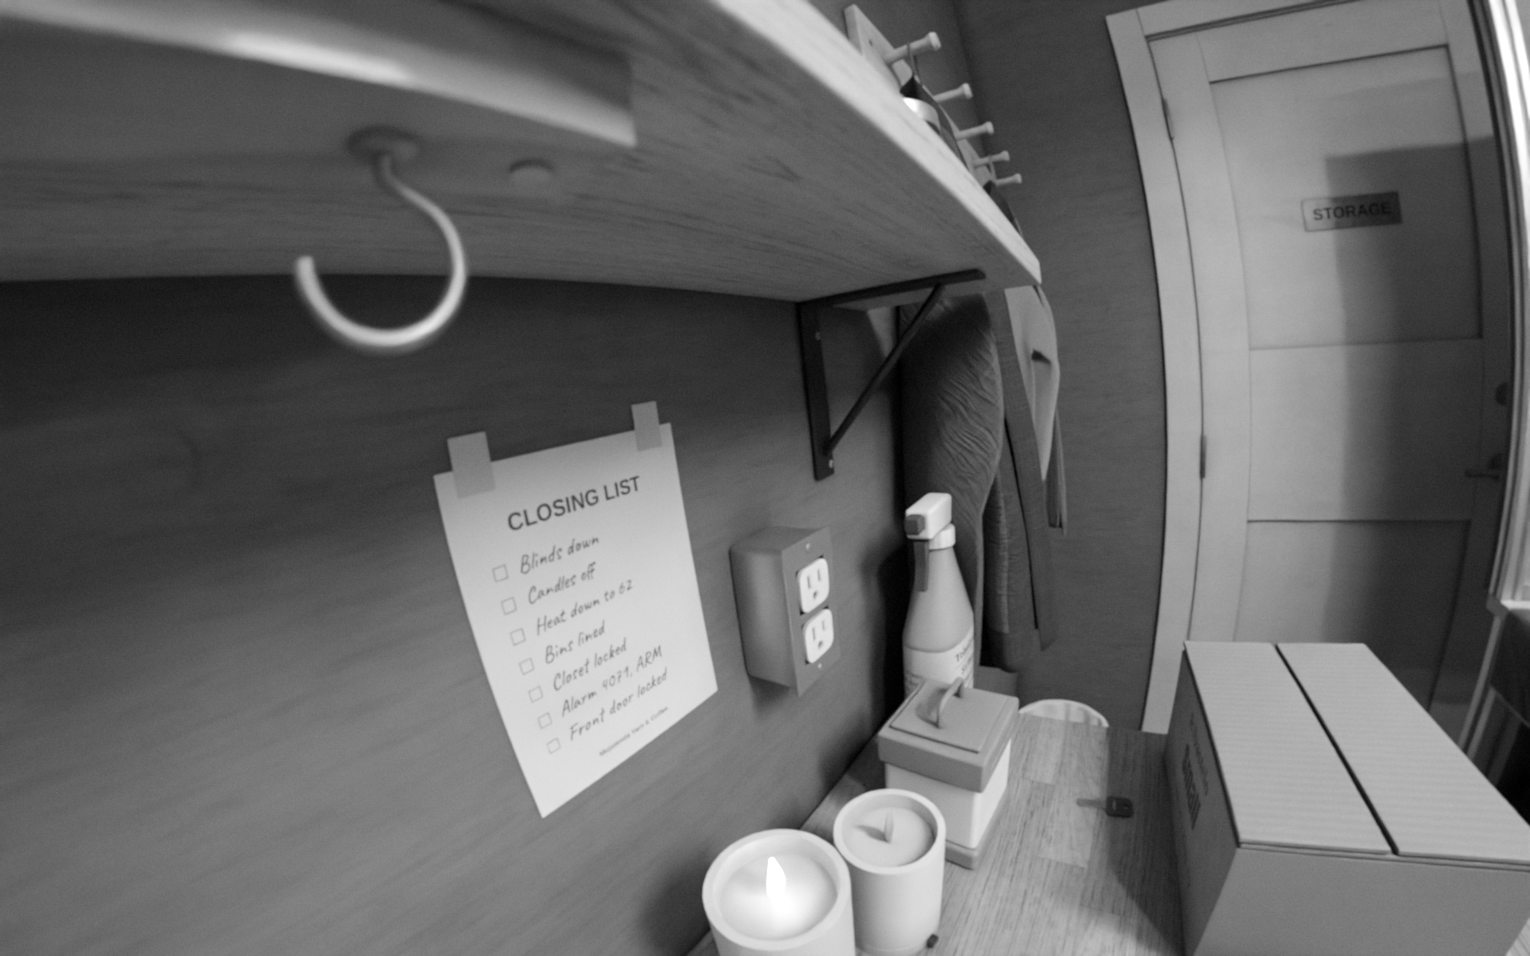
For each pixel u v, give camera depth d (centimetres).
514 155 7.8
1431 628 68.1
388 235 13.3
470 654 19.5
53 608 7.9
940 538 45.5
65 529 8.3
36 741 7.0
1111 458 112.0
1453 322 60.9
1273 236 81.9
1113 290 105.4
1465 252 57.2
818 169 14.5
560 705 22.9
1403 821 14.4
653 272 25.1
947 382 48.1
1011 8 103.0
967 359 46.3
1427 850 12.6
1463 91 50.2
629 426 27.4
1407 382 68.2
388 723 16.2
